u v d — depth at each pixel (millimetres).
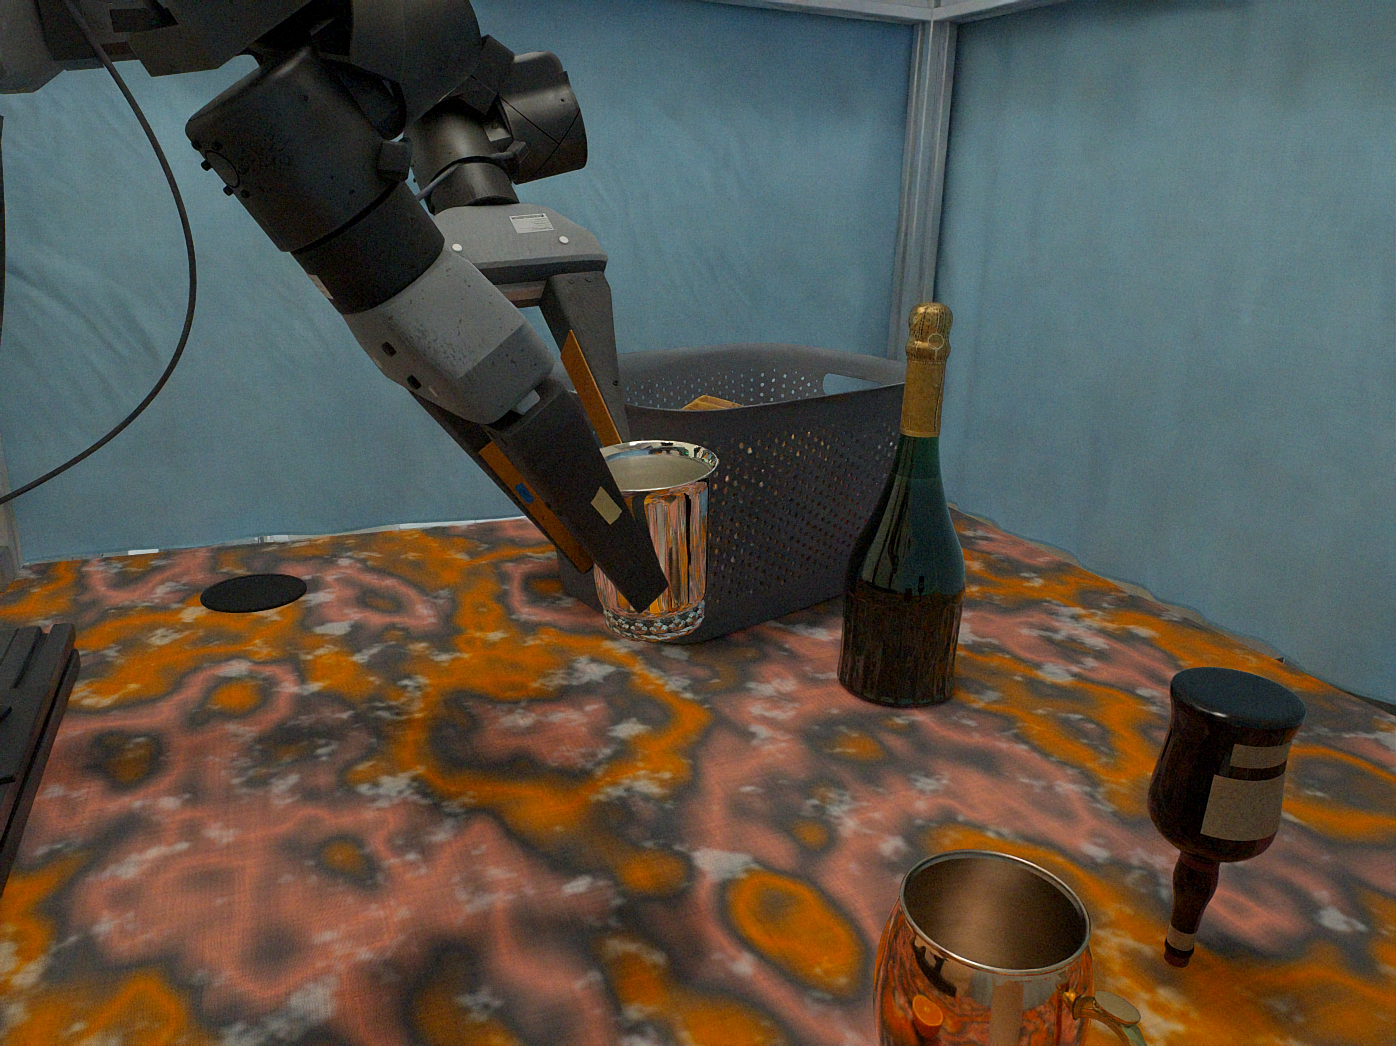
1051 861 626
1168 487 1035
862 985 522
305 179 345
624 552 454
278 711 777
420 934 548
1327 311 859
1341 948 553
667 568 485
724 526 874
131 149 987
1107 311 1090
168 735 737
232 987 505
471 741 744
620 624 506
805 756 738
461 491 1229
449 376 365
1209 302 959
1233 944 556
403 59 360
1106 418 1090
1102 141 1070
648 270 1236
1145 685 863
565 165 655
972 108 1242
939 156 1286
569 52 1126
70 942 530
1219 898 594
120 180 993
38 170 966
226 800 661
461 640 911
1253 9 883
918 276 1327
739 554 901
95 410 1050
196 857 603
